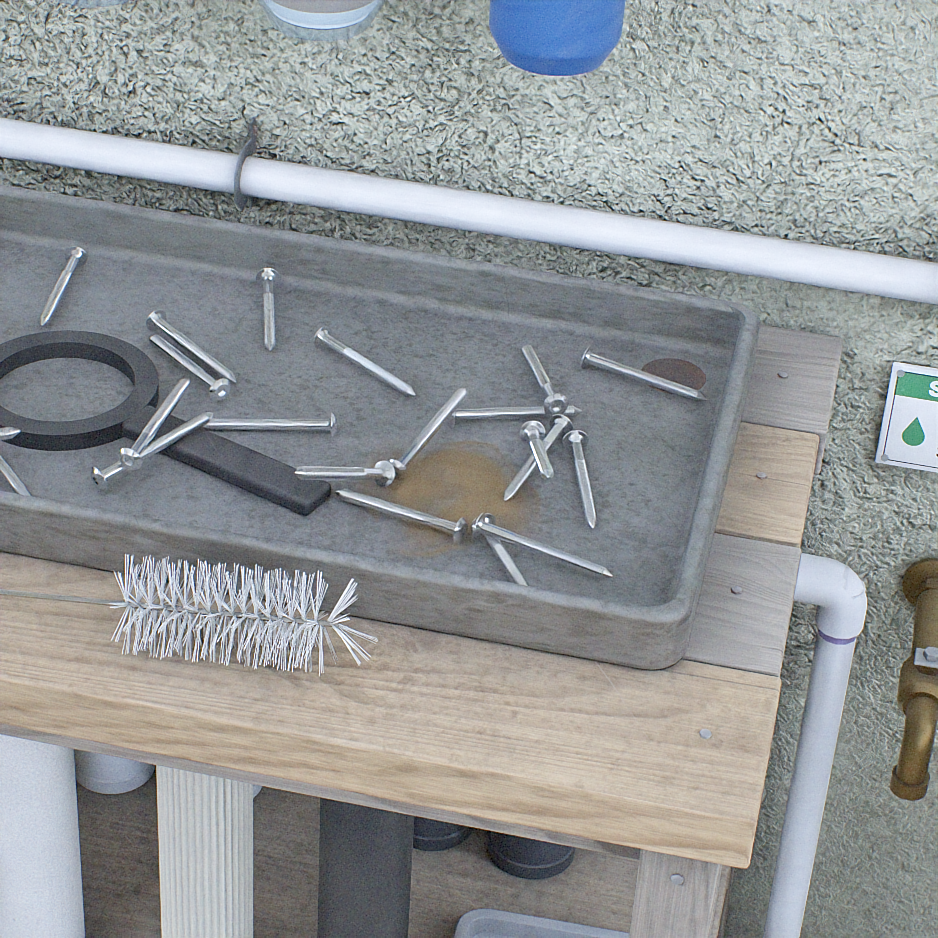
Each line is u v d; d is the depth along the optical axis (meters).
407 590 1.309
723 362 1.566
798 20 1.502
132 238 1.628
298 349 1.551
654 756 1.251
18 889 1.573
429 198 1.594
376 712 1.268
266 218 1.671
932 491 1.678
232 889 1.552
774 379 1.562
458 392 1.475
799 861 1.746
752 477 1.467
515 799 1.243
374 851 1.483
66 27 1.622
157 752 1.281
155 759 1.375
